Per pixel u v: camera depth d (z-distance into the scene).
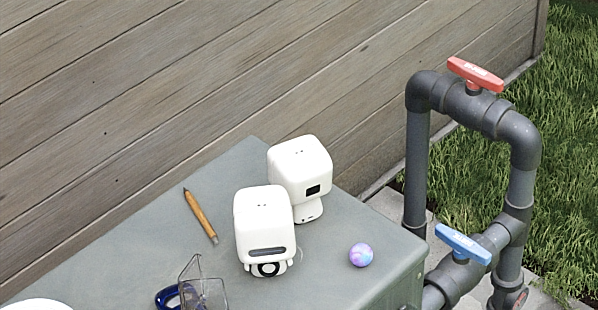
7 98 1.525
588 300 2.245
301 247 1.440
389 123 2.496
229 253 1.436
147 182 1.886
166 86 1.804
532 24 2.887
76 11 1.554
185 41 1.786
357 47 2.227
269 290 1.377
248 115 2.034
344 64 2.217
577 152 2.639
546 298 2.253
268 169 1.438
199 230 1.476
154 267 1.420
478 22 2.620
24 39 1.498
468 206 2.458
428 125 1.903
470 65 1.726
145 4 1.665
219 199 1.528
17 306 1.300
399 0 2.271
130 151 1.809
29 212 1.677
